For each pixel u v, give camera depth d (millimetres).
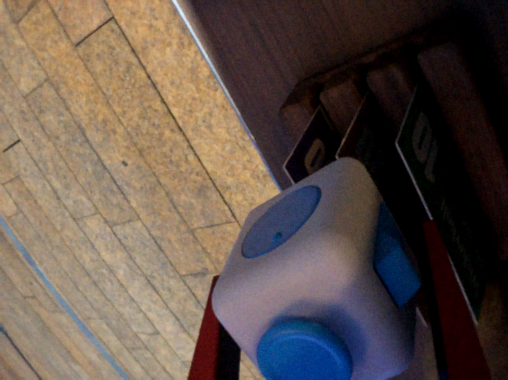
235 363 114
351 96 216
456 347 89
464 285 200
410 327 100
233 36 259
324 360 93
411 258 115
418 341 331
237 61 267
